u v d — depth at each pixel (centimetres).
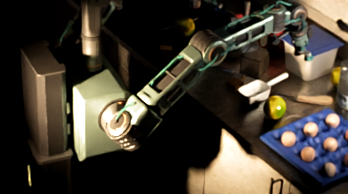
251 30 321.5
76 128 325.9
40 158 326.8
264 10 326.9
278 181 336.8
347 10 383.3
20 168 469.1
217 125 360.0
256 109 354.8
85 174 467.0
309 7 399.2
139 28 397.7
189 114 373.8
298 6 329.0
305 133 338.9
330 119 341.9
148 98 311.9
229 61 379.9
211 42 313.4
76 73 325.7
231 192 366.3
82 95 315.6
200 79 369.3
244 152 350.9
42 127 321.9
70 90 322.8
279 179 337.0
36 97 317.0
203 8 412.3
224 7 392.6
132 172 427.6
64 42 348.0
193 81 316.6
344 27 387.7
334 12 389.8
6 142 485.0
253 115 351.7
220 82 368.1
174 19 400.7
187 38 392.6
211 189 377.5
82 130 320.6
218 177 370.6
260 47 388.8
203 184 381.4
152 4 413.7
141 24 397.0
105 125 316.8
